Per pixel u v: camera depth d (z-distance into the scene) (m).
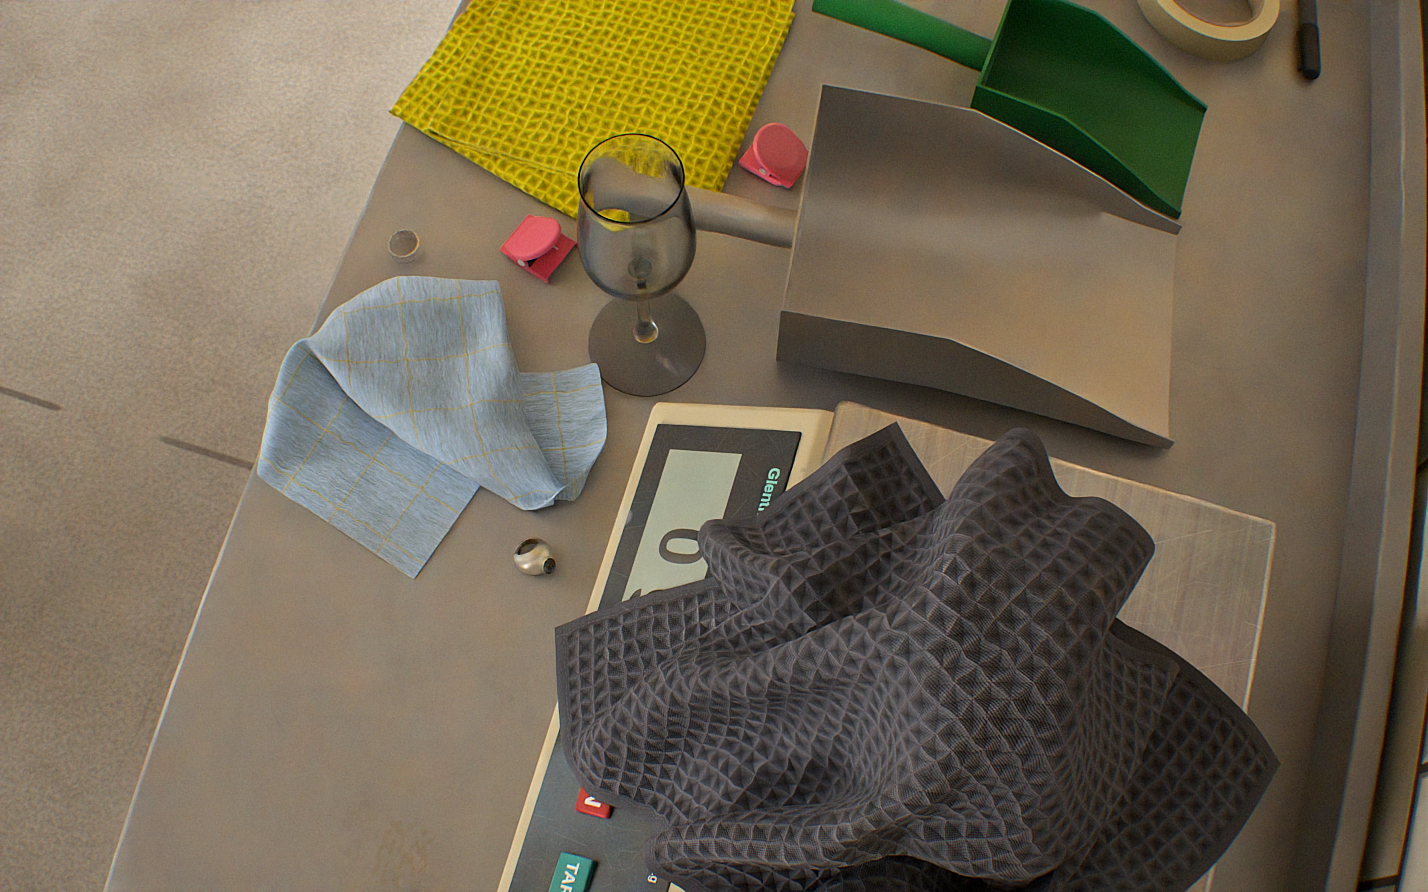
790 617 0.588
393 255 0.813
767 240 0.765
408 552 0.757
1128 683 0.576
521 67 0.857
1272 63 0.880
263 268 1.813
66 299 1.801
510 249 0.811
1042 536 0.515
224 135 1.890
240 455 1.719
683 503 0.710
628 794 0.643
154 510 1.693
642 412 0.787
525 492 0.766
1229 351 0.802
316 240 1.827
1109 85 0.859
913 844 0.541
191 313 1.790
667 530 0.707
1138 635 0.622
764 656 0.555
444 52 0.868
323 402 0.778
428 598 0.750
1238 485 0.772
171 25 1.967
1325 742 0.699
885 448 0.653
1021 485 0.536
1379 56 0.862
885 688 0.516
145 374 1.759
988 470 0.542
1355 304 0.814
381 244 0.826
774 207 0.765
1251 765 0.602
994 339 0.802
